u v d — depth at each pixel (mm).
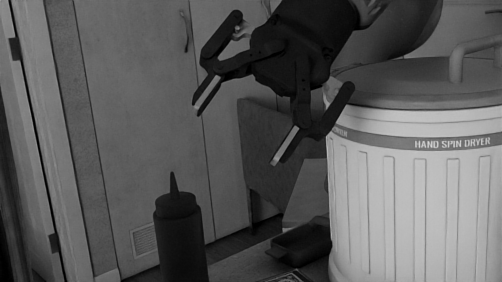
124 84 2500
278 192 2540
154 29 2542
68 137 2385
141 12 2489
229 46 2811
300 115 529
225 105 2860
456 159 606
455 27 2959
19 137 2471
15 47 2315
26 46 2263
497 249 645
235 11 550
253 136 2691
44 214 2515
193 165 2803
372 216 668
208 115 2806
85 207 2488
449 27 2985
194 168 2810
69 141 2391
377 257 679
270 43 537
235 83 2874
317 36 536
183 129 2730
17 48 2321
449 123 597
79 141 2418
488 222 632
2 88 2481
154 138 2641
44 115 2305
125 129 2541
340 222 725
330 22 535
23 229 454
